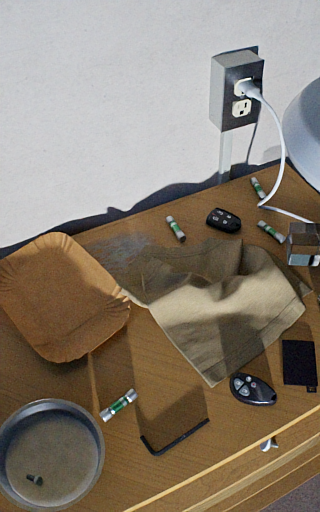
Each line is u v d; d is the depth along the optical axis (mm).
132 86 674
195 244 770
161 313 654
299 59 804
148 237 778
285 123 293
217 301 656
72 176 720
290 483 1108
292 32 758
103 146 715
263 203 847
